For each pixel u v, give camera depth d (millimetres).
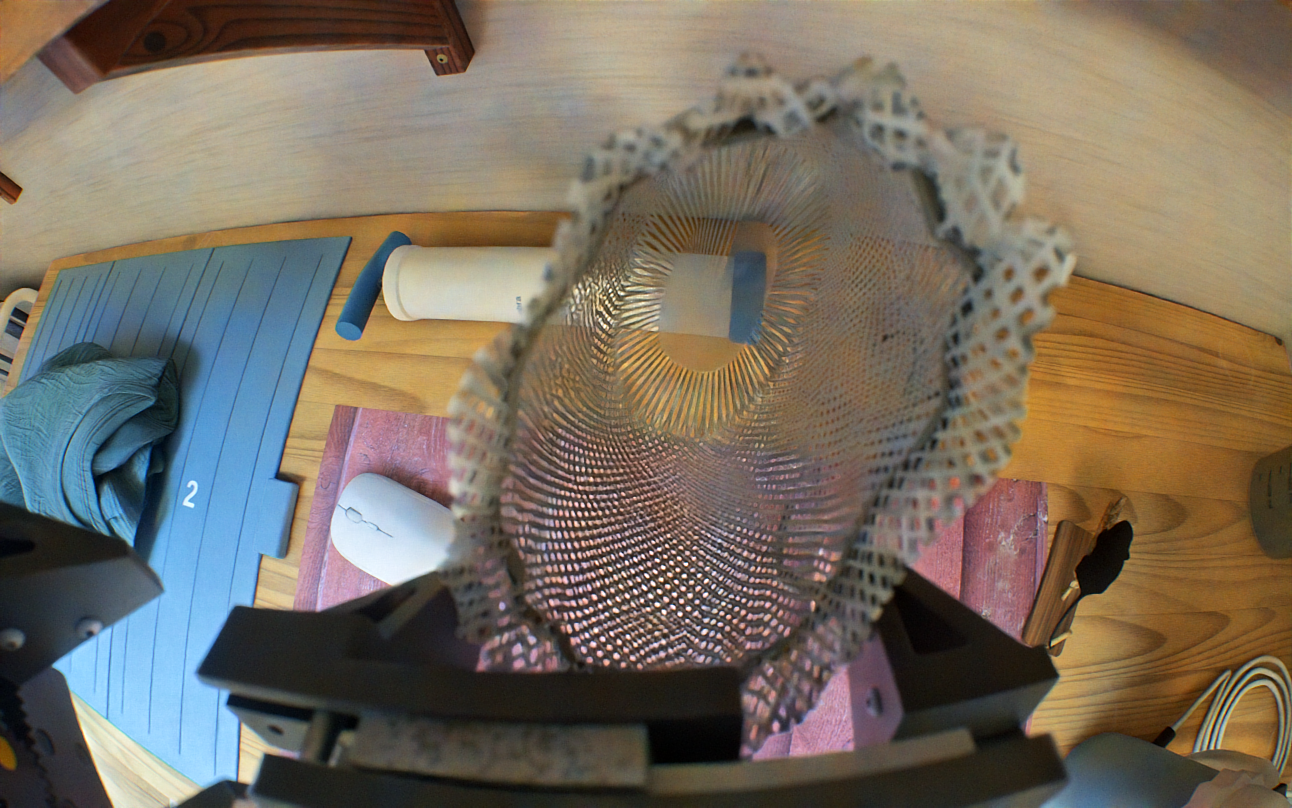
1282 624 258
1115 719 274
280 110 329
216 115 326
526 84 309
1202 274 311
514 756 61
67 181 383
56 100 266
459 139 364
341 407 405
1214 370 332
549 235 428
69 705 77
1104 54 189
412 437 390
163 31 97
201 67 274
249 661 71
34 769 51
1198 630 278
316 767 57
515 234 432
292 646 74
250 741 336
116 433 356
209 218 476
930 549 330
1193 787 160
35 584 57
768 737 309
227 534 382
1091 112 228
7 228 464
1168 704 267
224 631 77
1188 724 258
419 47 241
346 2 169
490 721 65
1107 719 276
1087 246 340
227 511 388
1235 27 126
